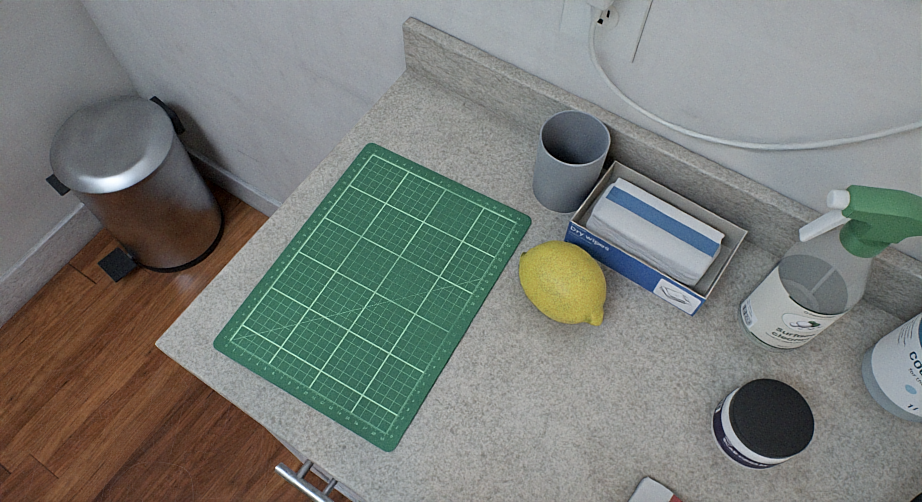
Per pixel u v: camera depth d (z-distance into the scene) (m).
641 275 0.710
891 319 0.705
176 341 0.708
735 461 0.636
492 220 0.764
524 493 0.633
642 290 0.725
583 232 0.716
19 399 1.573
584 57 0.707
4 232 1.542
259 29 1.063
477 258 0.743
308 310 0.718
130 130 1.425
